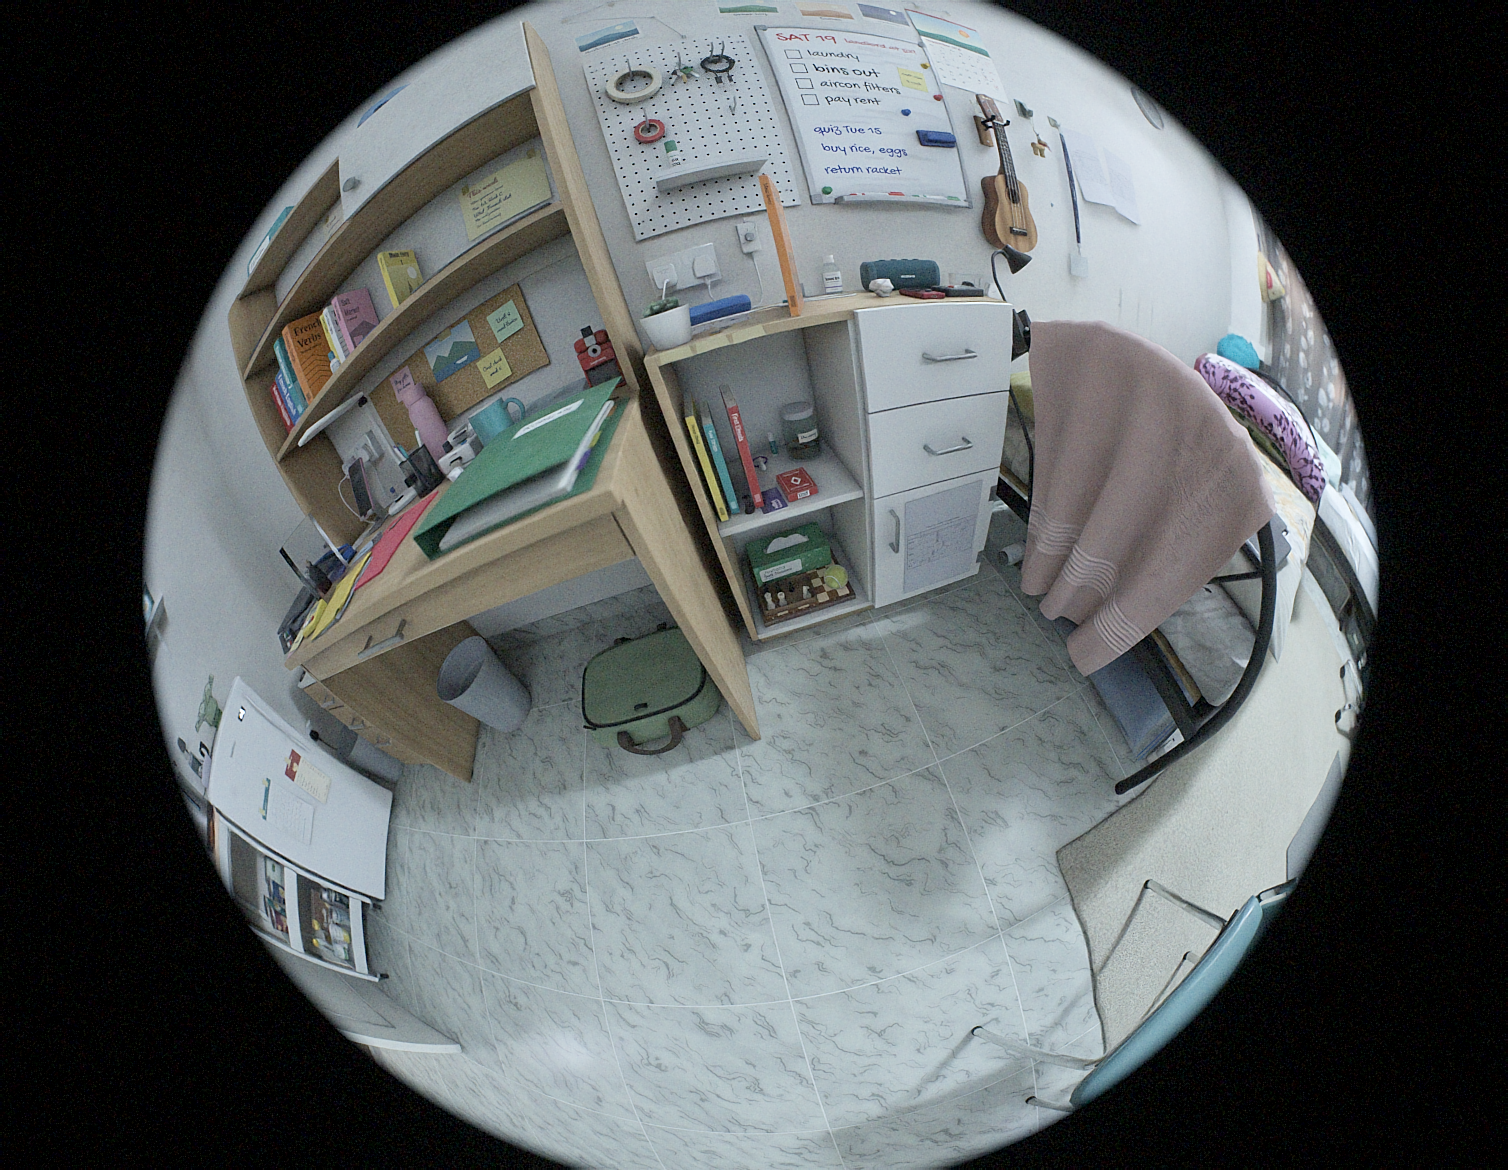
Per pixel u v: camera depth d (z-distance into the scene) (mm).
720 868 685
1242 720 402
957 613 1006
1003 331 532
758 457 958
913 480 744
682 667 951
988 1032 237
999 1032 241
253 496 477
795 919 577
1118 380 374
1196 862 267
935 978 406
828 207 581
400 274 362
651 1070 292
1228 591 295
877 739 826
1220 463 224
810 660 1020
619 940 570
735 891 642
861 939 516
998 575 1056
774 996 450
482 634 1245
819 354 732
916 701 866
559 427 425
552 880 684
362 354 381
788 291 491
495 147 265
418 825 790
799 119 399
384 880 570
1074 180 409
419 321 489
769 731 904
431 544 375
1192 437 267
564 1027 362
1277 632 177
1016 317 546
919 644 972
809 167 496
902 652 969
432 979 358
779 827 732
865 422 660
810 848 685
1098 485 517
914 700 869
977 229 610
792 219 598
